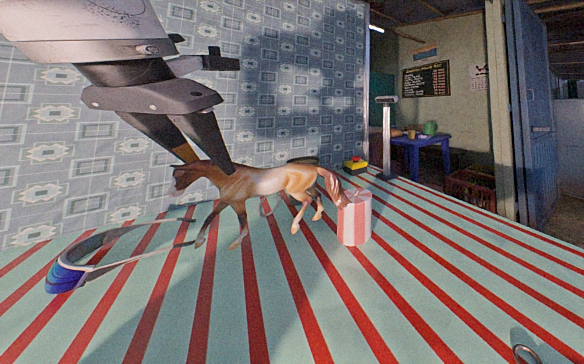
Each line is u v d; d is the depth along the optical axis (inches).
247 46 23.13
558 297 9.67
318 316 8.82
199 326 8.43
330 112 29.70
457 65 96.55
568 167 68.23
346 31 32.81
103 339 7.96
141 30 6.05
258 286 10.31
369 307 9.21
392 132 71.93
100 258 12.28
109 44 5.52
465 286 10.28
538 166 52.13
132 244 13.54
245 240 13.92
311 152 27.28
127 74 6.24
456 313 8.93
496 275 10.95
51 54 5.08
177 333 8.16
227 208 18.39
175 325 8.47
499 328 8.31
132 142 16.90
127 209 16.46
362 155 33.07
